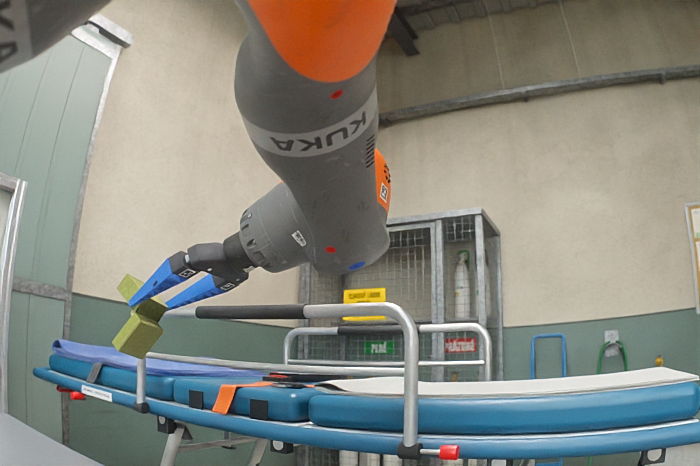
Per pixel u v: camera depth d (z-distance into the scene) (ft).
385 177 1.973
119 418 6.169
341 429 2.633
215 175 8.944
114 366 3.744
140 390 3.121
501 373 10.271
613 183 10.177
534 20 12.099
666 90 9.874
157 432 6.777
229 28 9.623
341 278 12.715
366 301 10.193
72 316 5.774
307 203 1.594
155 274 2.013
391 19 12.081
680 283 8.859
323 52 0.992
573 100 11.094
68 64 5.726
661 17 10.213
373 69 1.298
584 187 10.515
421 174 12.656
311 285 11.610
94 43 6.144
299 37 0.934
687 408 1.761
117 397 3.349
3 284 3.779
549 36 11.779
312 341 10.589
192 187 8.347
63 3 0.608
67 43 5.684
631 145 10.123
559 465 8.630
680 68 9.350
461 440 2.156
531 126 11.504
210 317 2.945
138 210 7.155
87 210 6.236
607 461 8.629
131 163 7.089
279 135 1.351
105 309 6.333
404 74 13.691
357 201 1.617
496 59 12.399
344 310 2.507
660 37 10.157
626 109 10.347
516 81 11.972
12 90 4.864
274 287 10.264
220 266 2.036
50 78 5.443
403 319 2.344
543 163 11.146
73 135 5.836
